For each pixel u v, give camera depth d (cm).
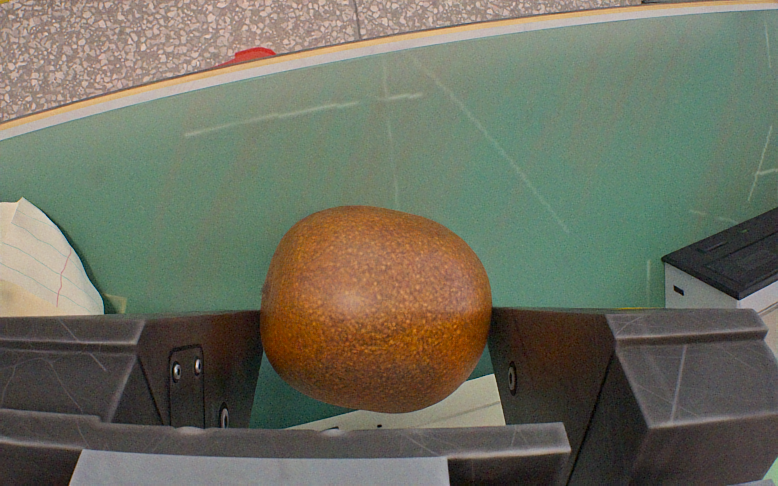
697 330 8.0
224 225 17.3
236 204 17.2
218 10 86.5
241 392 14.1
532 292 21.3
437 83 17.8
